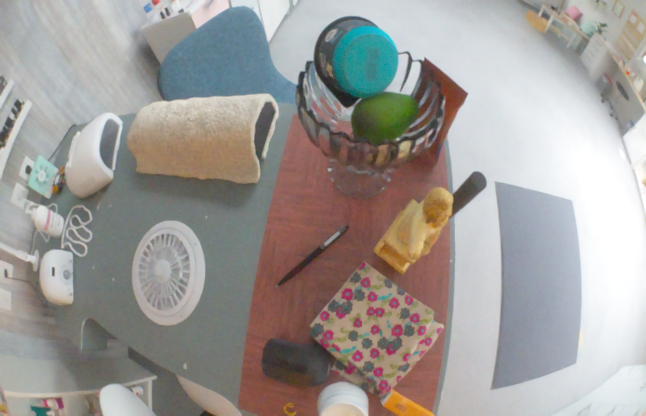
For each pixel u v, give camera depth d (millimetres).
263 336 335
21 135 301
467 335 1002
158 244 402
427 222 237
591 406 443
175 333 335
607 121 1575
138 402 333
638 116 1131
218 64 602
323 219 397
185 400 907
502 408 815
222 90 666
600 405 375
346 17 239
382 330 318
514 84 1627
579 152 1373
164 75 483
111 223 412
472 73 1644
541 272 1066
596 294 944
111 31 634
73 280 361
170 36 861
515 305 1021
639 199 1154
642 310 702
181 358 319
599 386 583
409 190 410
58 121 503
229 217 406
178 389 928
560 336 901
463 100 254
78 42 462
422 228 246
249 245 388
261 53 706
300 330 338
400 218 328
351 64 228
